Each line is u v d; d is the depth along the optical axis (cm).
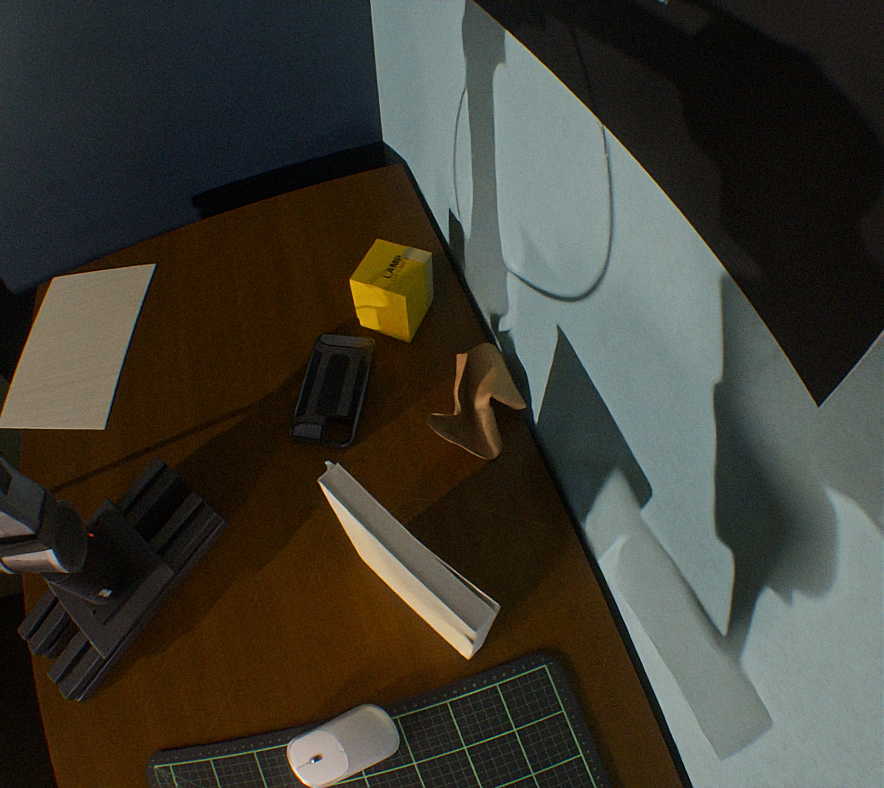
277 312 73.6
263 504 60.2
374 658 52.1
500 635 53.3
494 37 42.1
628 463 44.1
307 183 106.4
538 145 42.1
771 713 29.6
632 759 46.1
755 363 25.9
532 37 35.6
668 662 45.1
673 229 29.4
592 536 57.0
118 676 49.2
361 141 102.8
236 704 48.9
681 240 29.0
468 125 55.9
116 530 53.3
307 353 70.3
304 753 45.2
